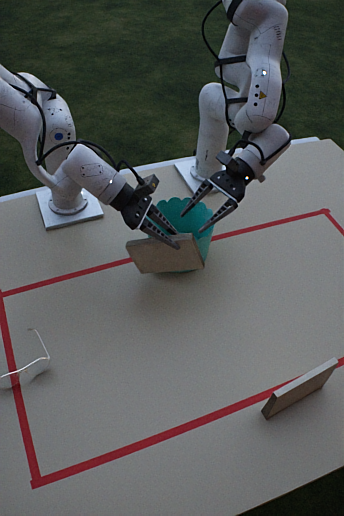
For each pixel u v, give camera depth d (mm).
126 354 1013
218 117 1199
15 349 1010
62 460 856
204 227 997
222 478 845
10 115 834
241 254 1221
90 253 1204
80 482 831
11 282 1133
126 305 1099
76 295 1113
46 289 1122
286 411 937
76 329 1050
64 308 1087
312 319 1092
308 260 1218
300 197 1393
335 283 1169
